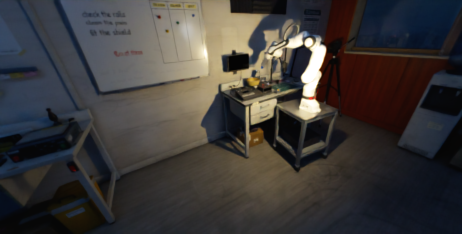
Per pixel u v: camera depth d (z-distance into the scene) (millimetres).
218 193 1536
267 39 2187
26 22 1089
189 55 1709
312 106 1561
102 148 1540
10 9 1038
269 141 2240
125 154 1750
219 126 2297
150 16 1416
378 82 2319
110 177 1742
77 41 1234
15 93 1178
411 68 1996
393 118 2277
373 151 1962
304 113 1554
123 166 1786
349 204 1380
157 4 1411
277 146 2133
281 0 2040
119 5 1286
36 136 1001
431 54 1911
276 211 1355
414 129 1830
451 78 1516
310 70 1464
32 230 1114
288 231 1214
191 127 2062
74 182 1281
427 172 1644
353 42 2632
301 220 1281
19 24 1077
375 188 1507
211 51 1837
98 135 1513
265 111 1805
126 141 1707
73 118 1338
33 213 1227
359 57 2442
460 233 1152
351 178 1621
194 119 2042
